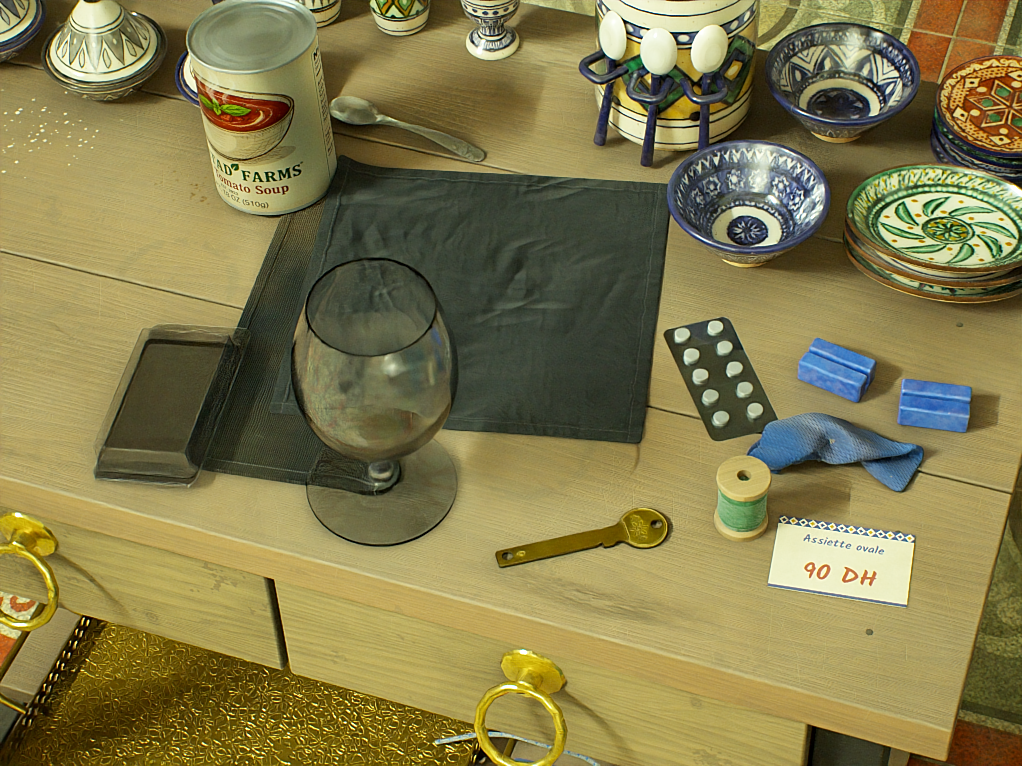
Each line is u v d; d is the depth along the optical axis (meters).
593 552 1.226
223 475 1.271
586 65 1.397
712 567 1.216
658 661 1.185
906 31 2.631
